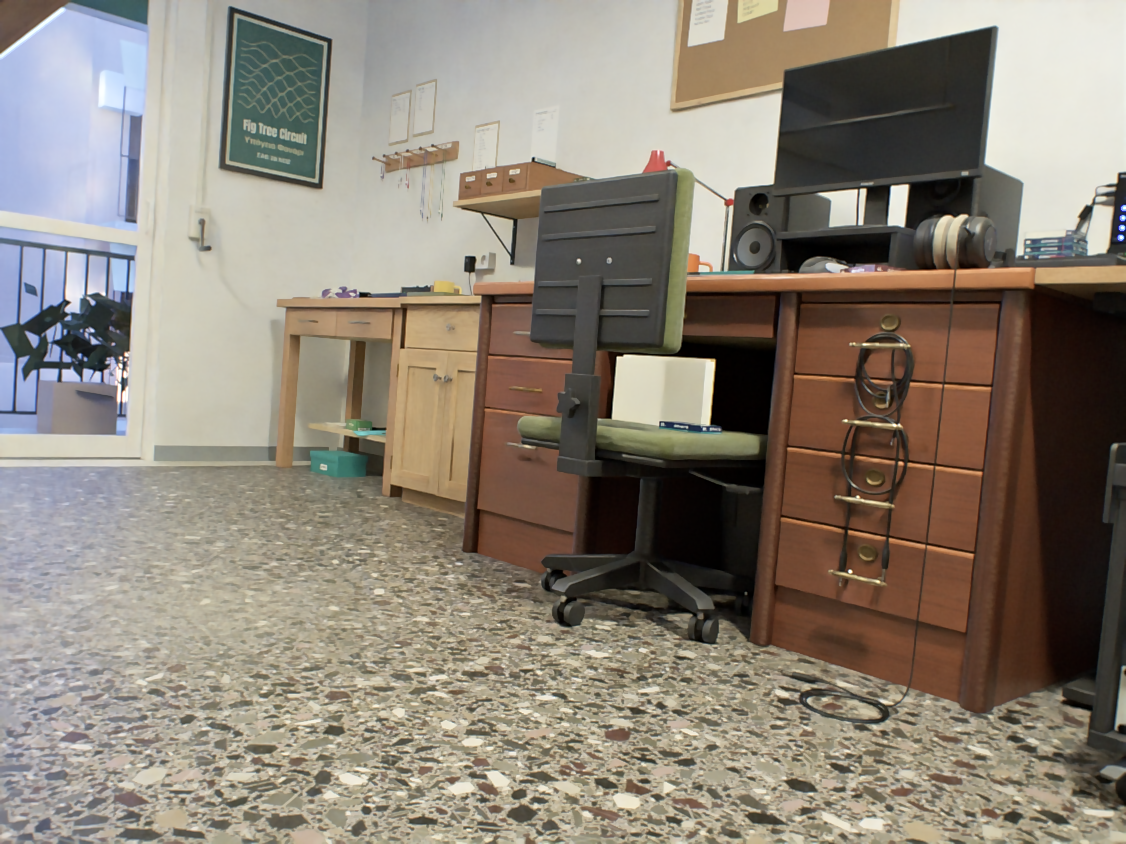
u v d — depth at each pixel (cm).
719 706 157.5
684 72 319.2
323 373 472.3
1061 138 232.6
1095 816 126.0
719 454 194.1
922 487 173.6
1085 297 172.1
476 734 137.3
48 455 400.1
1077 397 180.3
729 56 305.6
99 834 101.4
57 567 215.9
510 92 387.9
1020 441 163.8
